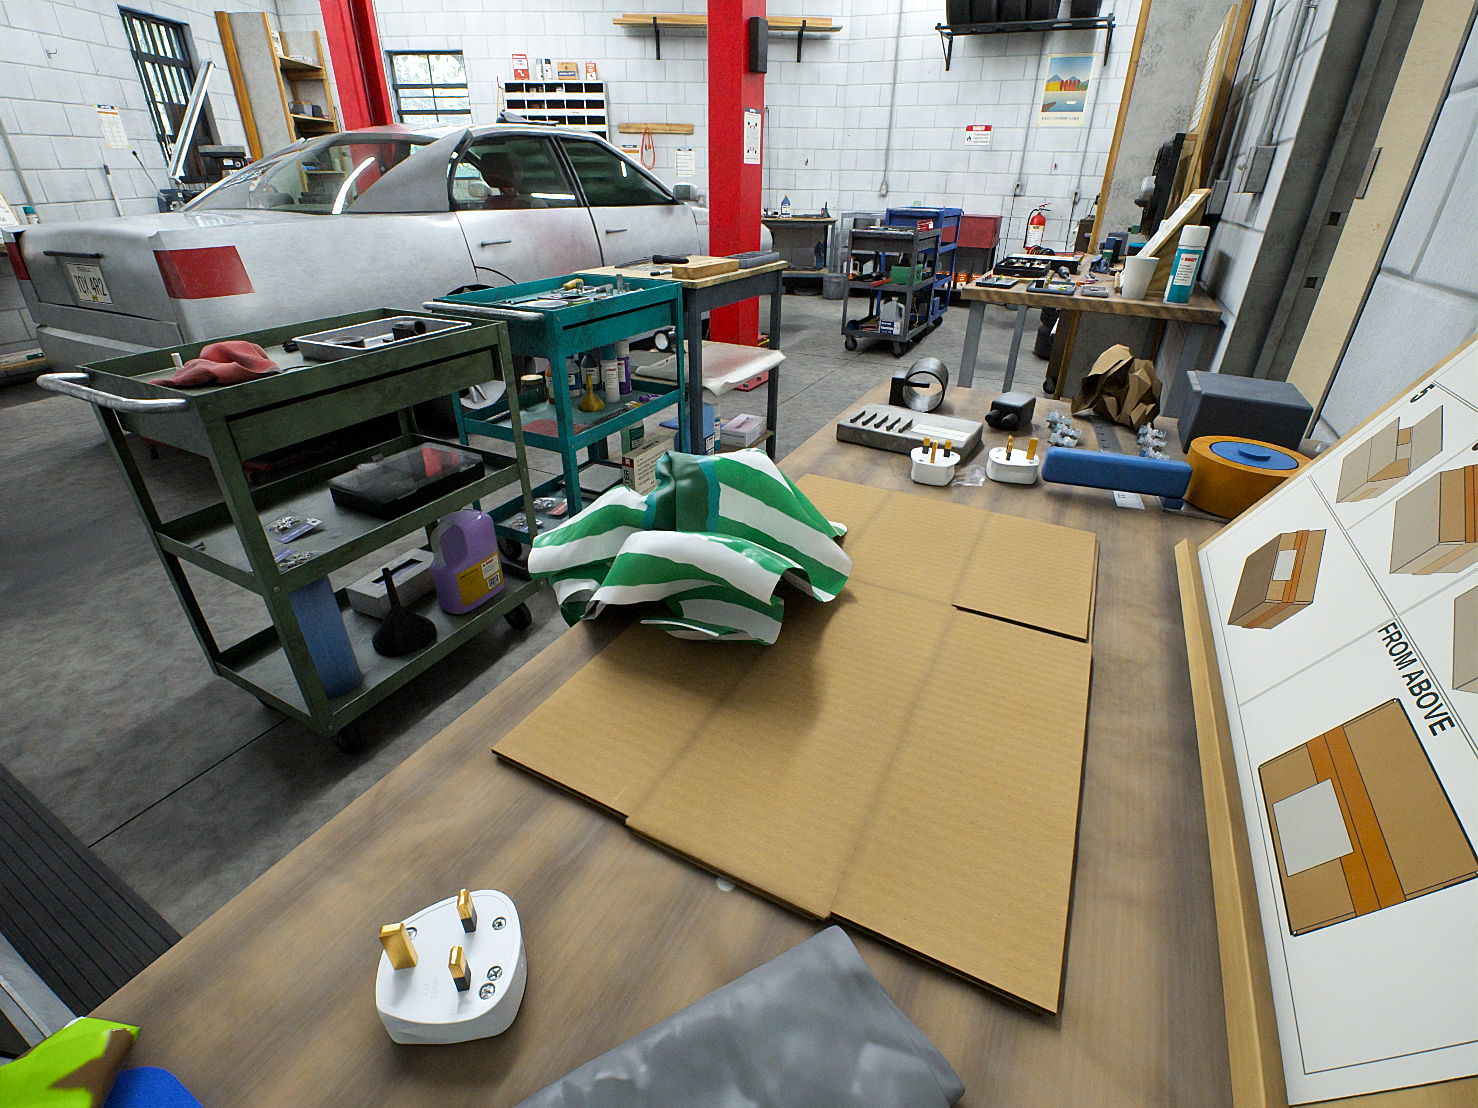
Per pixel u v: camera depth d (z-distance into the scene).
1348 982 0.217
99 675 1.715
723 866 0.295
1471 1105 0.167
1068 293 1.893
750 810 0.321
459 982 0.229
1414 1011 0.194
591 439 1.931
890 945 0.268
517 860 0.303
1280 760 0.312
